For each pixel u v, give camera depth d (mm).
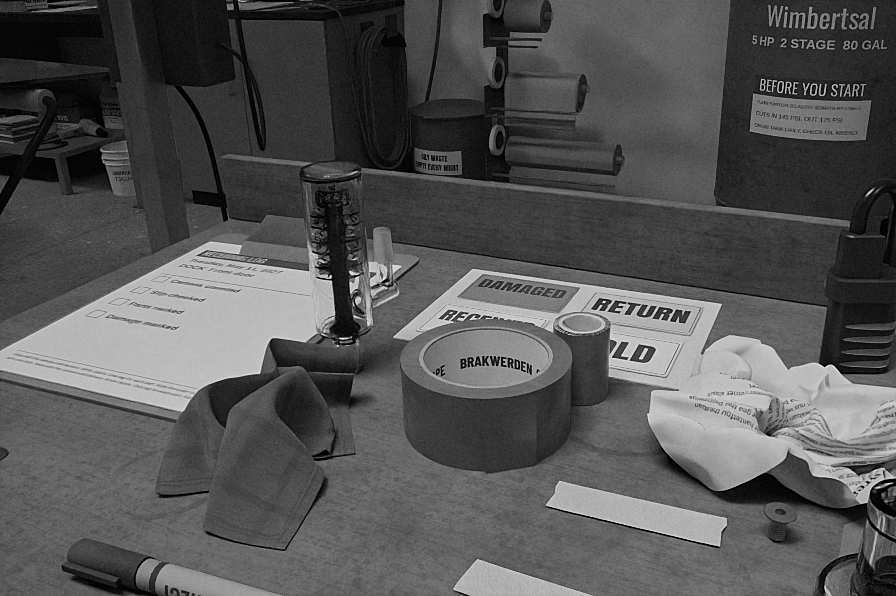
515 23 3301
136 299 731
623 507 455
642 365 597
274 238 825
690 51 3375
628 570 413
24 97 2094
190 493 482
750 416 465
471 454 489
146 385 590
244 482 459
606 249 750
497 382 570
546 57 3656
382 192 837
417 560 425
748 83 2679
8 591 412
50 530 454
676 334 643
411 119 3656
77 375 606
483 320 566
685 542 430
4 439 540
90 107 4803
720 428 452
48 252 3559
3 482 496
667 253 725
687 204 709
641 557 421
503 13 3339
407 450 515
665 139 3551
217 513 448
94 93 4991
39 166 4941
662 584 403
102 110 4737
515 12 3284
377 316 694
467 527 447
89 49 4879
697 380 513
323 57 3415
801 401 502
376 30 3558
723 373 503
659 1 3358
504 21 3316
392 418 549
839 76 2500
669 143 3549
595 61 3565
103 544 418
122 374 606
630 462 495
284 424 476
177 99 3855
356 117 3661
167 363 619
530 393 478
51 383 600
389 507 464
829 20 2451
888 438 475
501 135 3483
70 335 668
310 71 3469
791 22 2505
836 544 423
